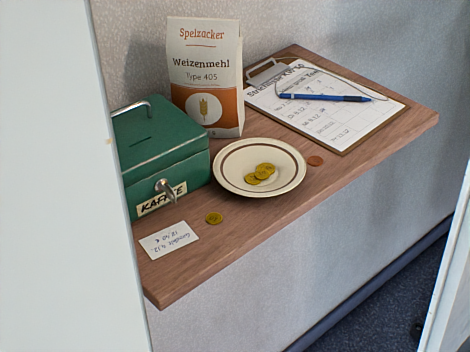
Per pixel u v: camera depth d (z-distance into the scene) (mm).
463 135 1797
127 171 720
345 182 831
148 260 721
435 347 1380
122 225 330
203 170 797
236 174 819
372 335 1768
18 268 296
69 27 253
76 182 295
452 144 1775
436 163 1763
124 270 348
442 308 1304
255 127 908
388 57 1324
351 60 1237
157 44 892
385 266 1875
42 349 334
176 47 810
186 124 781
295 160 824
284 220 772
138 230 758
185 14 900
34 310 316
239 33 814
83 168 294
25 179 274
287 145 846
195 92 840
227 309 1374
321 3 1092
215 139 890
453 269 1228
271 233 766
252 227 757
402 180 1665
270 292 1469
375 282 1848
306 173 829
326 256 1577
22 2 235
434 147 1702
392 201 1686
